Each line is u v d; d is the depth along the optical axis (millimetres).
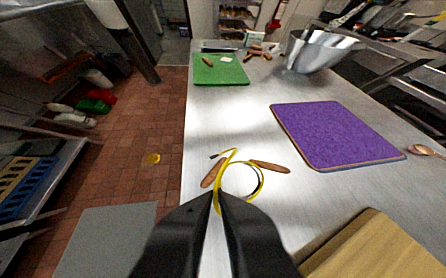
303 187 195
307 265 135
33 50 734
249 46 603
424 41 998
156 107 1429
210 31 1595
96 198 829
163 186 903
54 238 694
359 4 1153
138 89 1624
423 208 187
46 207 780
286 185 195
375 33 971
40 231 659
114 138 1132
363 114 325
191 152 220
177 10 3508
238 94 344
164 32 3287
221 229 155
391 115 330
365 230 152
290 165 217
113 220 757
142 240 709
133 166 979
